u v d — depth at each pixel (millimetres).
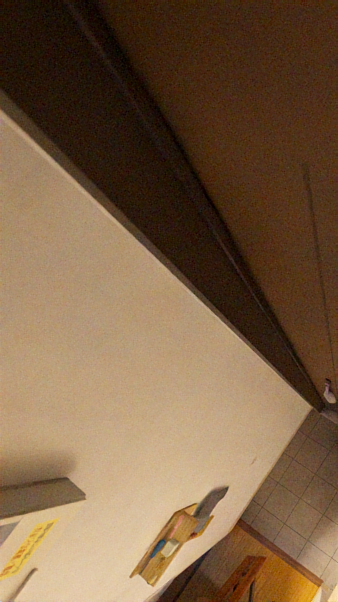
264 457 1560
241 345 653
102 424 411
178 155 218
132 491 578
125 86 165
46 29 129
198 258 305
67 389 332
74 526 474
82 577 580
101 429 414
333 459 1967
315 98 125
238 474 1265
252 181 206
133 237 289
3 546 302
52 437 348
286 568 1794
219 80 142
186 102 169
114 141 183
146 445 537
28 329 263
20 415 298
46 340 282
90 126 167
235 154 189
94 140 173
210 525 1317
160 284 369
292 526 1861
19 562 335
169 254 271
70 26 135
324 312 370
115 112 174
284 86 127
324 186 172
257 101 142
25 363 276
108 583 702
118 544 643
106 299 316
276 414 1281
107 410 405
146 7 124
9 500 309
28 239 227
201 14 115
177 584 1797
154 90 174
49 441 347
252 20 108
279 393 1141
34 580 453
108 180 193
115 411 420
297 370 905
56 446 360
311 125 138
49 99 145
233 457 1064
